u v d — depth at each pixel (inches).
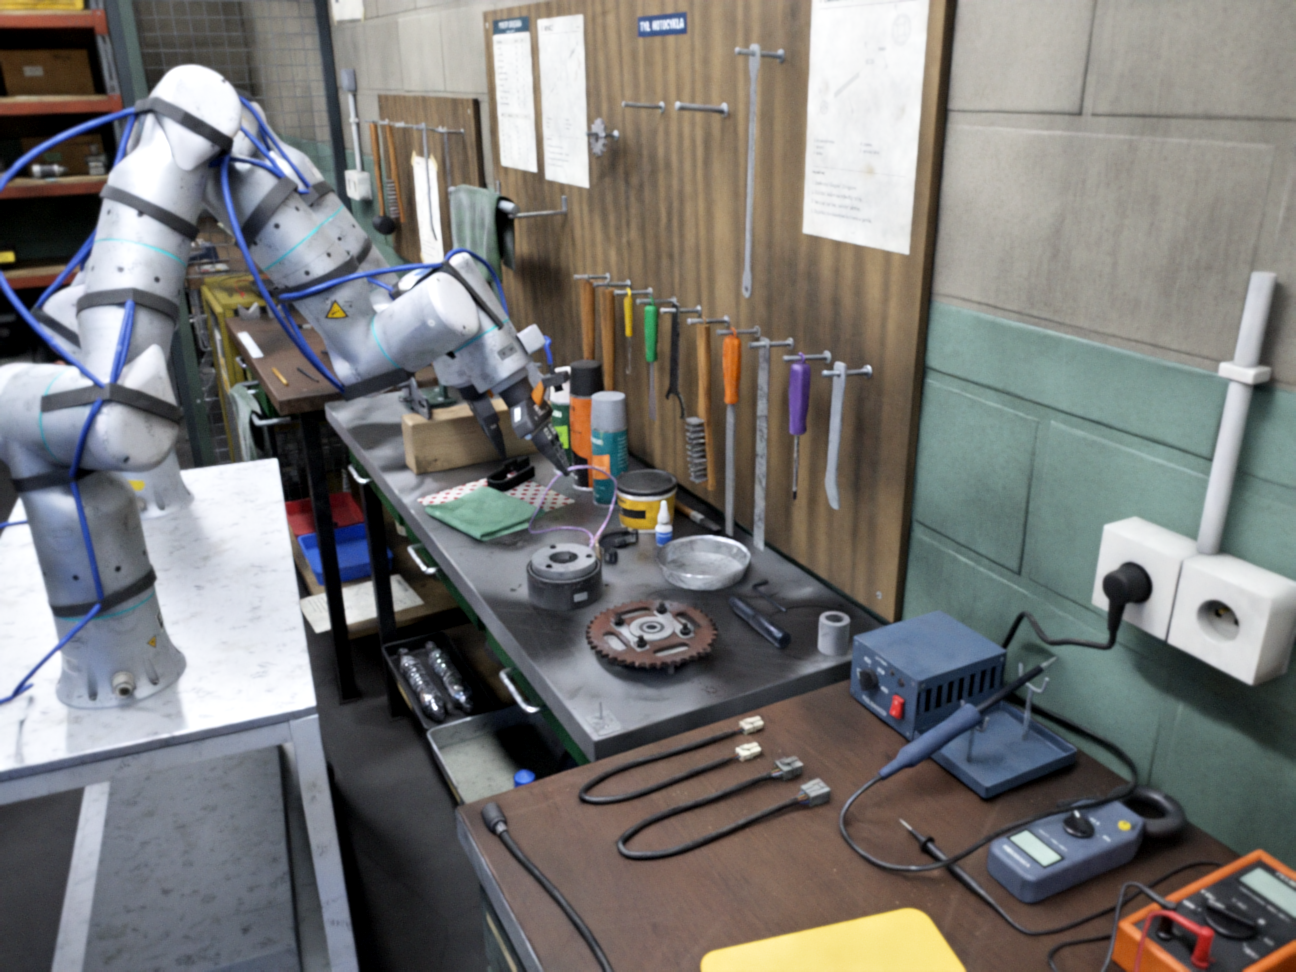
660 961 34.72
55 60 189.63
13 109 179.85
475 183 99.84
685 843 39.57
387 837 90.38
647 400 75.32
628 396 78.07
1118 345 39.78
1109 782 42.82
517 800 42.50
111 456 46.71
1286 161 32.95
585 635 55.52
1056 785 42.71
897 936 35.38
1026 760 43.76
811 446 57.94
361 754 101.45
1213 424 36.77
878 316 50.78
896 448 51.44
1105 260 39.53
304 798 53.73
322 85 154.67
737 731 46.21
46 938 80.53
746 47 56.35
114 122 187.33
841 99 50.18
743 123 57.95
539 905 37.15
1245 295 34.93
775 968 34.23
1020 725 46.06
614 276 76.35
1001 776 42.82
